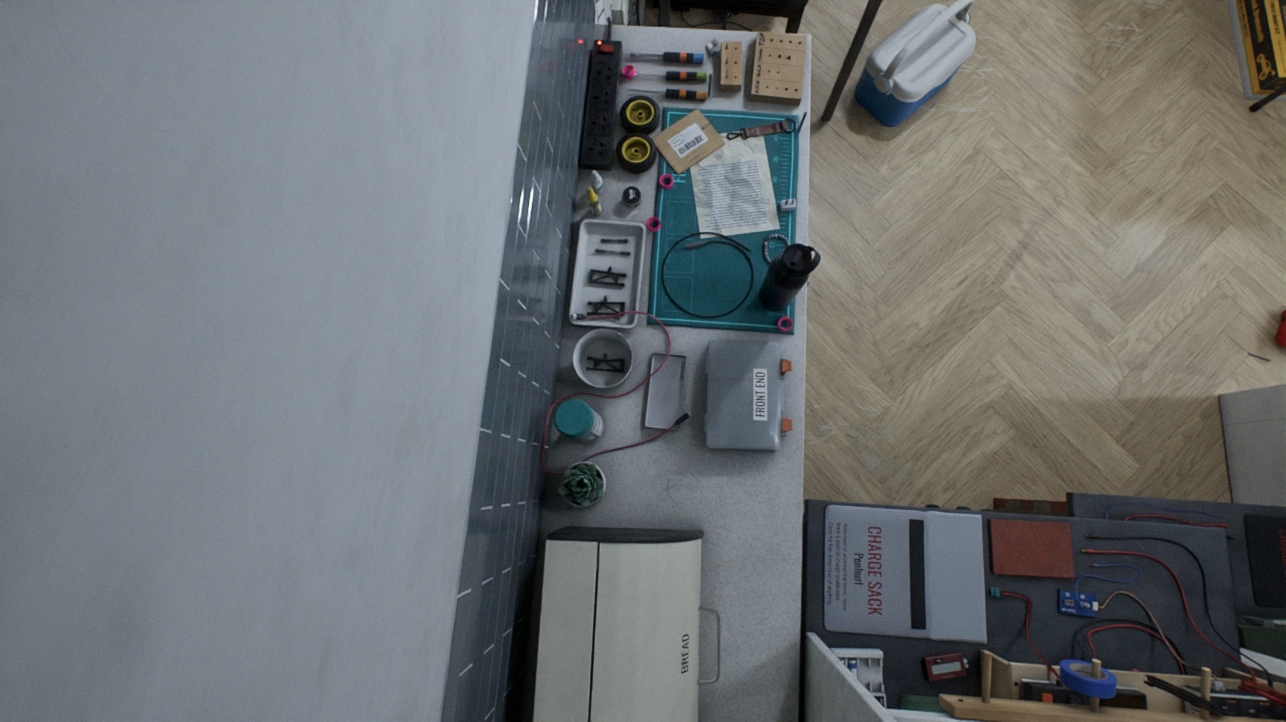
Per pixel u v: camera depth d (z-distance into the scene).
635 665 0.962
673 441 1.204
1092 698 0.771
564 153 1.172
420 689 0.641
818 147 2.330
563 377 1.234
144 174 0.280
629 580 0.985
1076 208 2.264
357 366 0.475
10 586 0.234
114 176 0.266
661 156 1.336
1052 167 2.301
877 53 2.158
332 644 0.465
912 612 1.144
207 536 0.332
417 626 0.623
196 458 0.321
